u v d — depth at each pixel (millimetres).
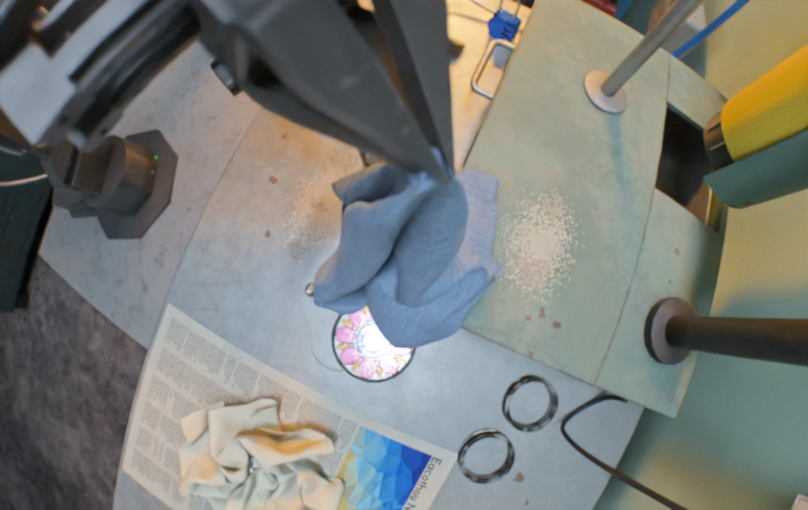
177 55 71
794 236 215
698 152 335
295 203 376
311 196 377
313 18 55
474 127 388
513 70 290
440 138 96
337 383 354
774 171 163
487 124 283
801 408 151
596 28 300
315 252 371
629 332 262
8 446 1057
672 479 261
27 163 937
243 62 71
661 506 253
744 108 176
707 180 234
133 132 474
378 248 170
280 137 387
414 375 356
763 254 258
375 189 168
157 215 449
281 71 60
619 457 341
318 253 370
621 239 271
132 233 443
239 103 476
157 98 481
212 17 53
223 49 68
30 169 966
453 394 353
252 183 380
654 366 258
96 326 1160
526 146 280
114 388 1130
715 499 194
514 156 279
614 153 281
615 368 258
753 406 206
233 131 470
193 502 332
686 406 298
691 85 294
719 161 222
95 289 441
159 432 343
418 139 91
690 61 500
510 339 262
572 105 286
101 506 1049
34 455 1063
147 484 333
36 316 1160
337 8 57
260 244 372
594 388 352
